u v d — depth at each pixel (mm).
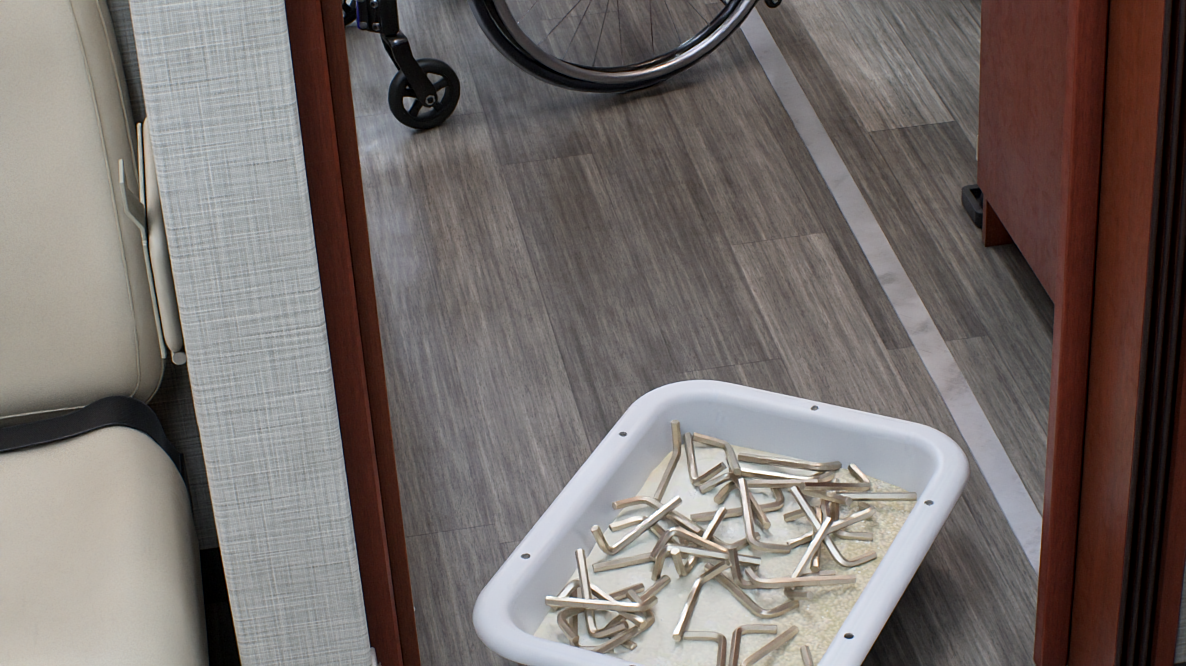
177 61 2026
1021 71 3387
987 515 3203
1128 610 2732
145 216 2277
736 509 3067
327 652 2380
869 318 3614
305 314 2176
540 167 4047
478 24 4086
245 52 2033
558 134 4140
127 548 2407
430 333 3641
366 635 2381
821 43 4380
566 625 2890
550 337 3615
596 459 3103
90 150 2504
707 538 3010
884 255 3758
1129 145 2465
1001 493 3238
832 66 4302
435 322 3665
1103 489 2704
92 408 2610
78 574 2409
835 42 4380
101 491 2493
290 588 2331
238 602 2329
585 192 3969
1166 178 2426
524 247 3834
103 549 2418
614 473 3096
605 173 4019
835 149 4045
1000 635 2999
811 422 3164
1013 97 3441
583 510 3031
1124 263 2534
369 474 2495
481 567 3167
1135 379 2558
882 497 3076
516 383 3518
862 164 4002
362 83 4339
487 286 3743
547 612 2955
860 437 3141
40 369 2599
